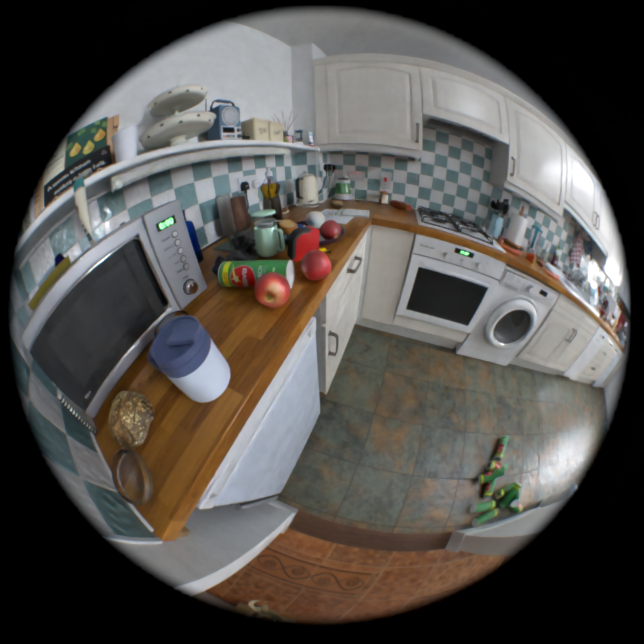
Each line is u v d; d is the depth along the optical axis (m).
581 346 0.517
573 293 0.477
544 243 0.788
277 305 0.380
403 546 0.392
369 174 1.239
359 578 0.247
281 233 0.521
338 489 0.731
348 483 0.754
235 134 0.482
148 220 0.241
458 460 0.735
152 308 0.306
